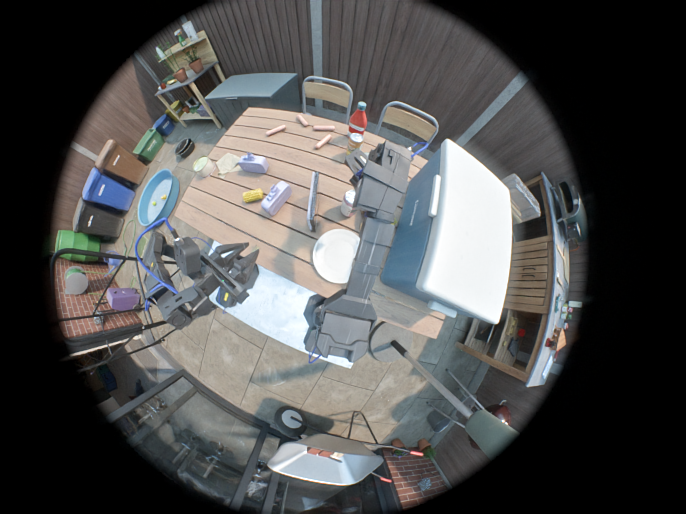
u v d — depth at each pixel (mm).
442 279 278
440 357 1146
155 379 1110
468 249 284
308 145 649
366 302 239
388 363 1169
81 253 247
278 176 628
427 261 299
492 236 287
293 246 584
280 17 433
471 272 276
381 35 464
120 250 1404
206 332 1239
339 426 1065
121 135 968
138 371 1117
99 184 815
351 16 375
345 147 644
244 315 673
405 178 185
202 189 636
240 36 589
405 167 181
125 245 1387
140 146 1382
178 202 1450
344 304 242
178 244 161
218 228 603
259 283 693
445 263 282
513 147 599
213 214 613
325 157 643
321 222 594
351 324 252
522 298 616
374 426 1046
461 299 269
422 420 1016
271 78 985
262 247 586
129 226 1453
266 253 583
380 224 208
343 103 756
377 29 425
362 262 229
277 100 1044
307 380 1165
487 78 337
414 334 1200
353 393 1132
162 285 185
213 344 1220
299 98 1292
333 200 606
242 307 678
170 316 170
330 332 249
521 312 654
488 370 912
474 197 303
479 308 263
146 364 1143
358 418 1077
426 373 626
